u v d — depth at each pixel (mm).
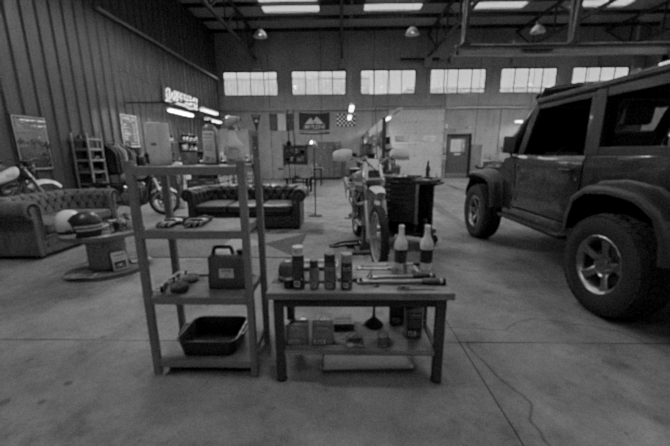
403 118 15746
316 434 1521
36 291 3140
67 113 7097
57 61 6862
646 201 2128
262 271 2121
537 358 2067
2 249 4038
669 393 1761
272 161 16406
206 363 1912
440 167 16206
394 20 13979
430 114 15676
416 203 4346
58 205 5028
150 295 1831
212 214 5562
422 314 1897
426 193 4482
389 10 13020
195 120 13275
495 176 4404
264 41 15203
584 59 15053
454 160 16341
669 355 2087
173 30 11612
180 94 10911
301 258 1724
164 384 1859
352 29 14662
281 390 1805
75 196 5241
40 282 3361
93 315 2663
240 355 1955
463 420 1594
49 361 2074
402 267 2033
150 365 2027
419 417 1614
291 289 1768
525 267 3688
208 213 5561
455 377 1898
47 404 1717
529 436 1502
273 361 2057
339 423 1582
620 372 1930
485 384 1849
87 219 3273
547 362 2027
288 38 15151
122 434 1529
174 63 11676
